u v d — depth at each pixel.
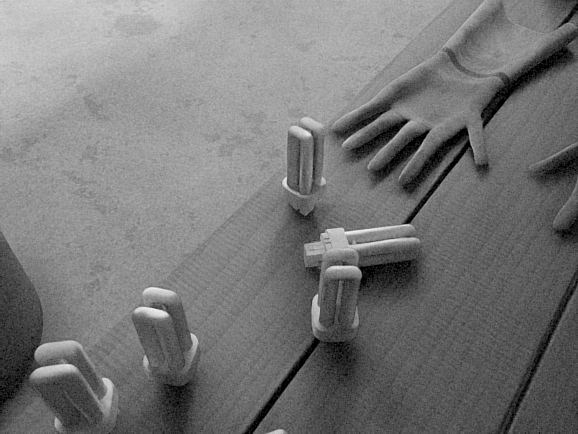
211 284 0.480
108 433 0.400
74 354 0.330
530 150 0.593
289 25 1.152
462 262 0.499
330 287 0.372
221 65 1.062
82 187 0.854
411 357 0.439
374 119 0.625
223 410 0.410
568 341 0.451
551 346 0.448
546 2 0.777
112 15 1.159
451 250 0.507
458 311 0.467
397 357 0.439
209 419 0.406
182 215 0.821
